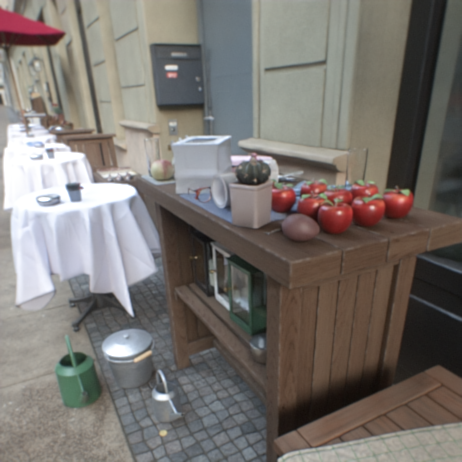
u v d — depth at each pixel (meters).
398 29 1.309
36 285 2.078
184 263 1.744
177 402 1.615
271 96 1.703
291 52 1.524
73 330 2.275
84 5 4.287
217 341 1.941
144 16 2.822
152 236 2.288
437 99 1.510
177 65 2.937
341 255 0.807
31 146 4.574
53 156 3.542
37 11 7.867
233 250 0.960
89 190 2.266
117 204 2.004
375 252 0.852
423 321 1.545
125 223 2.045
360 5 1.212
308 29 1.416
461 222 0.958
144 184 1.534
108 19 3.937
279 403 1.035
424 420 0.858
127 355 1.706
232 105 2.847
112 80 4.155
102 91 4.488
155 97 3.053
